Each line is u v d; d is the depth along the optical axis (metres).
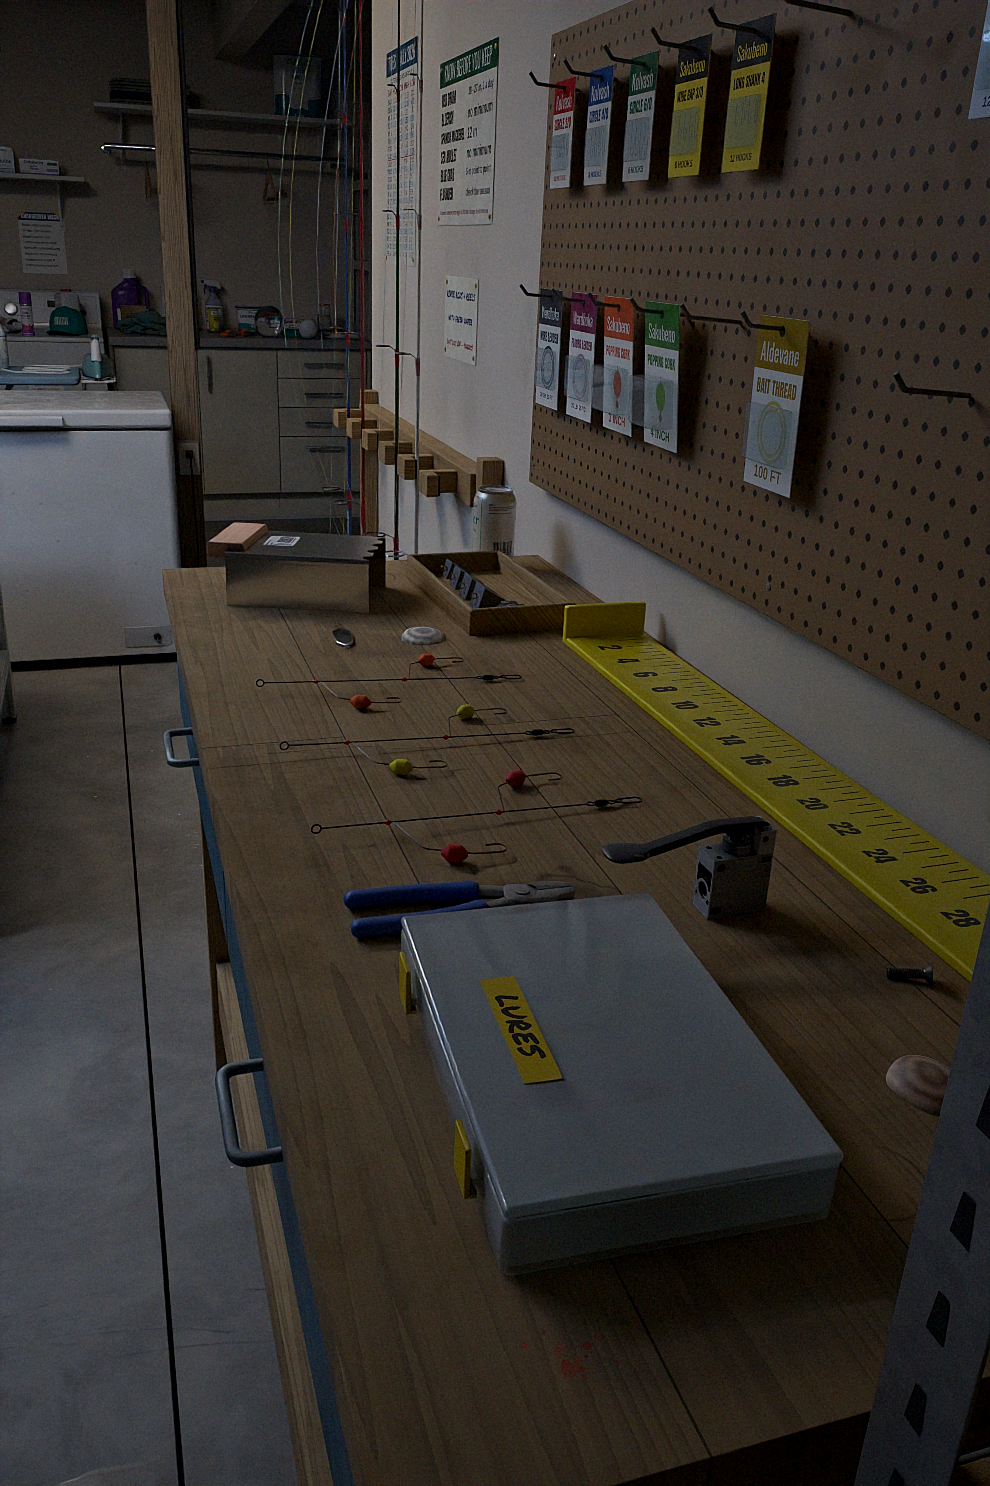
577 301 1.547
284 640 1.468
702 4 1.247
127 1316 1.603
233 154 5.719
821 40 1.054
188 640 1.453
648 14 1.365
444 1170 0.636
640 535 1.501
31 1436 1.439
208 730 1.190
